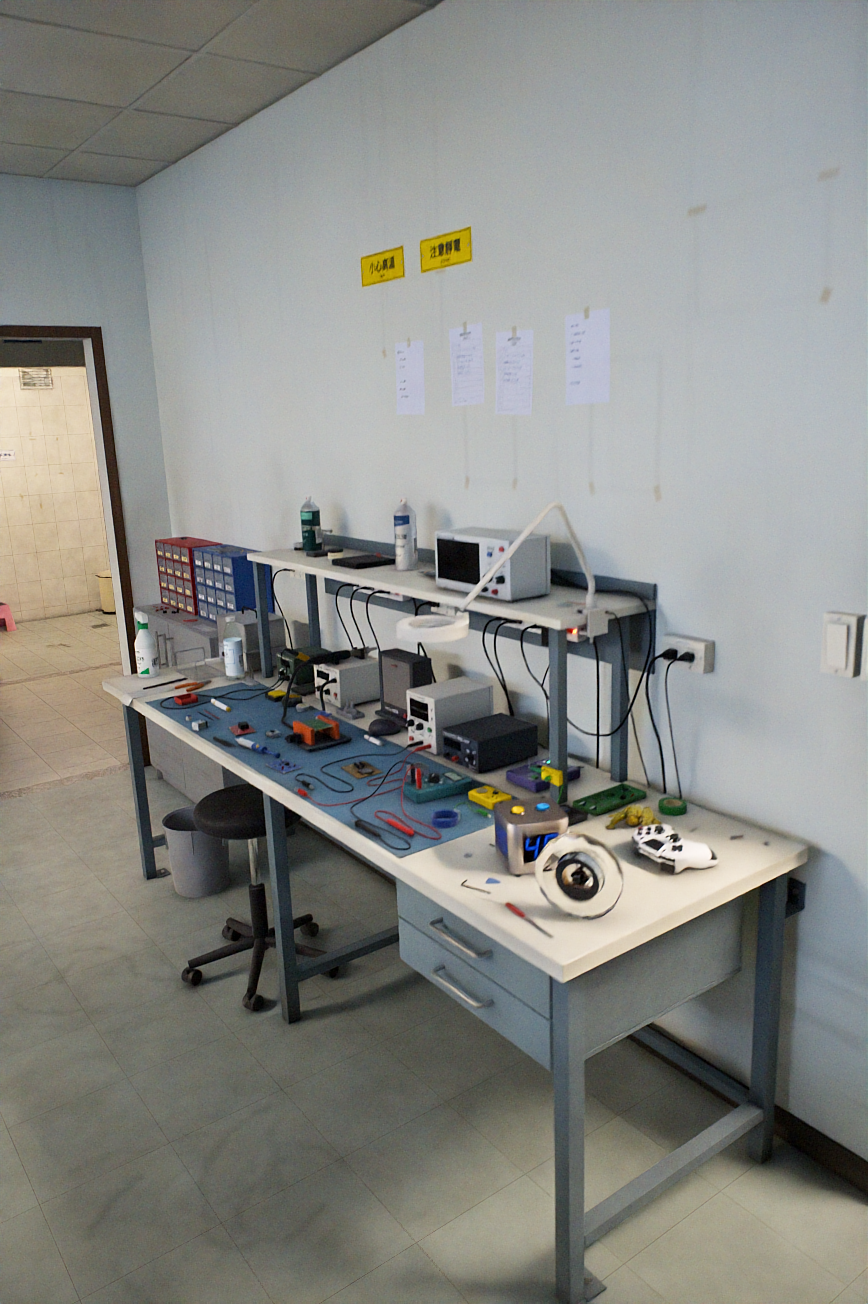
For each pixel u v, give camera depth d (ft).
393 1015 9.073
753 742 6.953
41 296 13.760
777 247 6.128
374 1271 6.370
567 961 5.242
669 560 7.288
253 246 11.662
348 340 10.331
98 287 14.188
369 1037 8.766
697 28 6.316
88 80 9.772
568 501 8.053
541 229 7.760
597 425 7.640
